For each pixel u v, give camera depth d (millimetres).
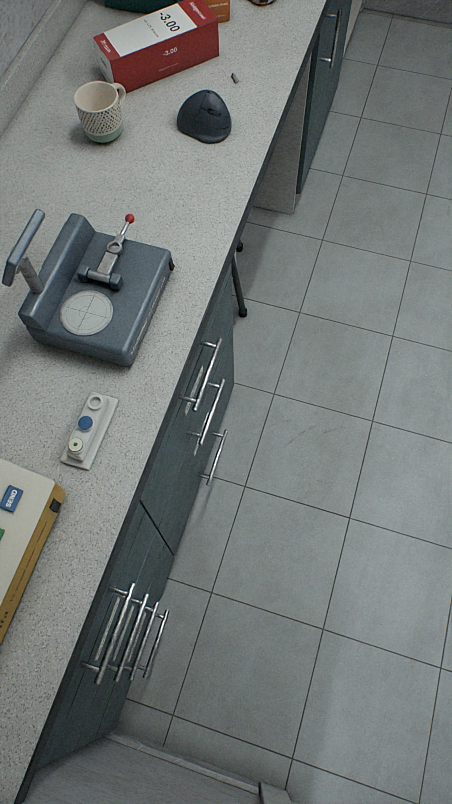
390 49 2643
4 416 1020
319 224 2256
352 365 2012
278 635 1674
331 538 1780
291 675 1632
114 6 1447
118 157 1256
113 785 1087
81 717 1116
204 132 1256
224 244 1160
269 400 1965
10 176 1240
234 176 1229
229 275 1328
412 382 1983
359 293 2128
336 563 1750
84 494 963
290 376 2000
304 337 2059
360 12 2747
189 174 1234
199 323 1089
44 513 885
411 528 1788
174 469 1325
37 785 936
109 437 1002
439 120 2463
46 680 853
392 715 1588
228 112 1244
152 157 1255
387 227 2245
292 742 1567
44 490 883
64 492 943
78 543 931
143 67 1301
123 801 1009
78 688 1037
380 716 1588
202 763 1514
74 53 1390
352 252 2201
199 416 1444
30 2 1289
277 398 1967
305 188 2328
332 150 2406
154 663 1650
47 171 1244
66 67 1371
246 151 1257
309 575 1738
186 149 1262
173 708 1604
